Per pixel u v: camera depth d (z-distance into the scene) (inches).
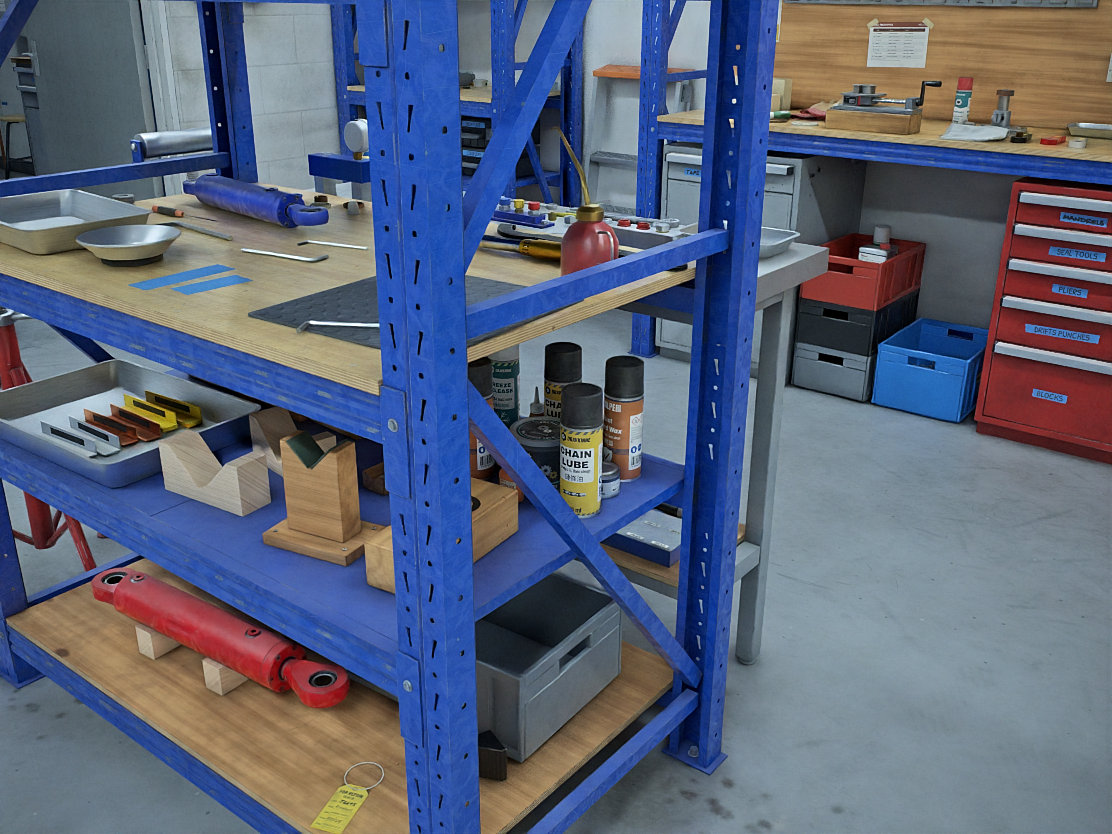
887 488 119.11
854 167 150.52
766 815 71.84
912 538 108.28
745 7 59.44
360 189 88.36
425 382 43.78
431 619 48.40
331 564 58.97
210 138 100.16
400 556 48.33
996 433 132.92
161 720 70.94
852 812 72.15
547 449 65.97
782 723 80.86
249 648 71.15
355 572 58.18
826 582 100.14
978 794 73.84
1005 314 126.81
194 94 169.92
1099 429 124.00
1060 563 103.73
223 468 63.68
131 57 167.12
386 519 64.00
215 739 69.18
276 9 178.08
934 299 155.93
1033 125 137.80
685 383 150.43
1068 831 70.64
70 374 81.61
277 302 56.44
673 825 70.94
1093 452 126.32
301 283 60.08
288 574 57.94
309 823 62.28
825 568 102.56
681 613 73.00
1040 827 70.96
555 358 68.95
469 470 46.55
